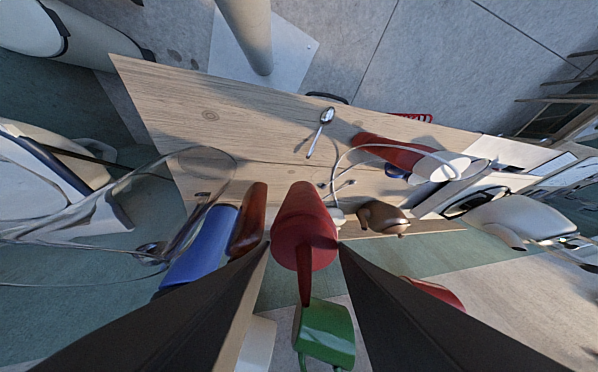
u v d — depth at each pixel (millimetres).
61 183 243
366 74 877
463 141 337
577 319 355
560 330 325
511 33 851
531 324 327
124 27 601
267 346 185
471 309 335
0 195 316
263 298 289
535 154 431
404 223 379
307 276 60
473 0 722
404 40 789
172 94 182
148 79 168
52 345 200
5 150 195
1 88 457
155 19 599
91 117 691
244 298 51
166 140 222
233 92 192
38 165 217
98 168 314
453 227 620
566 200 1042
